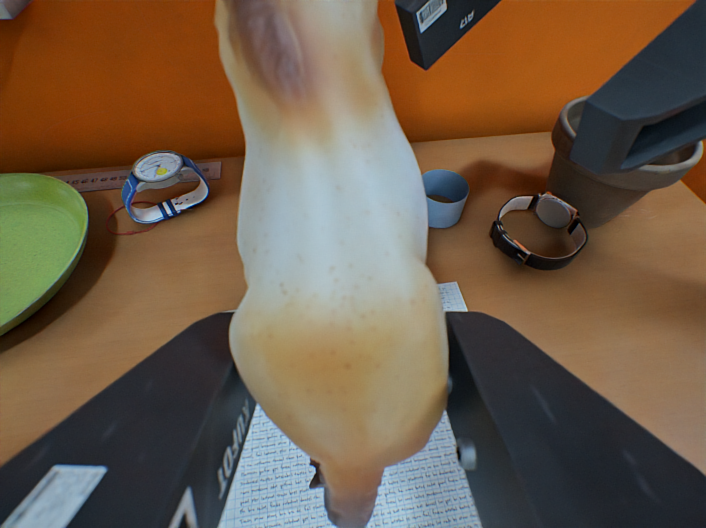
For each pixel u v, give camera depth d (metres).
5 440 0.241
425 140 0.476
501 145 0.455
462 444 0.077
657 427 0.255
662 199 0.401
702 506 0.053
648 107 0.083
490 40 0.385
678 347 0.293
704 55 0.082
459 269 0.336
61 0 0.301
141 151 0.422
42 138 0.391
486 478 0.069
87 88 0.359
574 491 0.054
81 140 0.400
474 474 0.076
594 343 0.294
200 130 0.413
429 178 0.376
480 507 0.072
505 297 0.318
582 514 0.051
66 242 0.335
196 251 0.342
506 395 0.072
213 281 0.322
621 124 0.085
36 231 0.343
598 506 0.052
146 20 0.322
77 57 0.336
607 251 0.353
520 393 0.072
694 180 0.639
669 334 0.300
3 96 0.352
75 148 0.406
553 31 0.389
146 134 0.407
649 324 0.305
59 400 0.257
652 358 0.287
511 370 0.078
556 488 0.055
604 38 0.404
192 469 0.059
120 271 0.326
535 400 0.071
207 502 0.066
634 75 0.086
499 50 0.396
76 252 0.298
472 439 0.077
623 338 0.297
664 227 0.375
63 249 0.330
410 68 0.395
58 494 0.053
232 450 0.080
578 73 0.434
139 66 0.351
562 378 0.077
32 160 0.410
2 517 0.050
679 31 0.086
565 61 0.418
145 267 0.329
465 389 0.082
